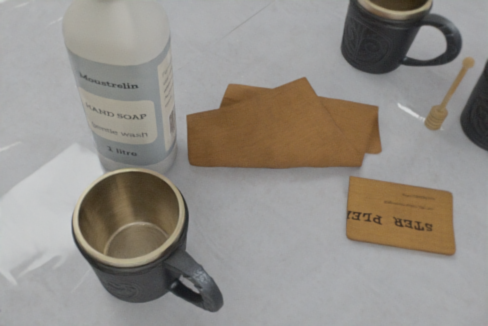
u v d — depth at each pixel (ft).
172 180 1.905
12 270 1.688
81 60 1.431
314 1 2.505
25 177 1.880
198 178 1.914
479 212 1.880
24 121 2.029
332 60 2.285
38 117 2.043
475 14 2.499
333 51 2.317
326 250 1.772
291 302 1.665
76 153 1.950
